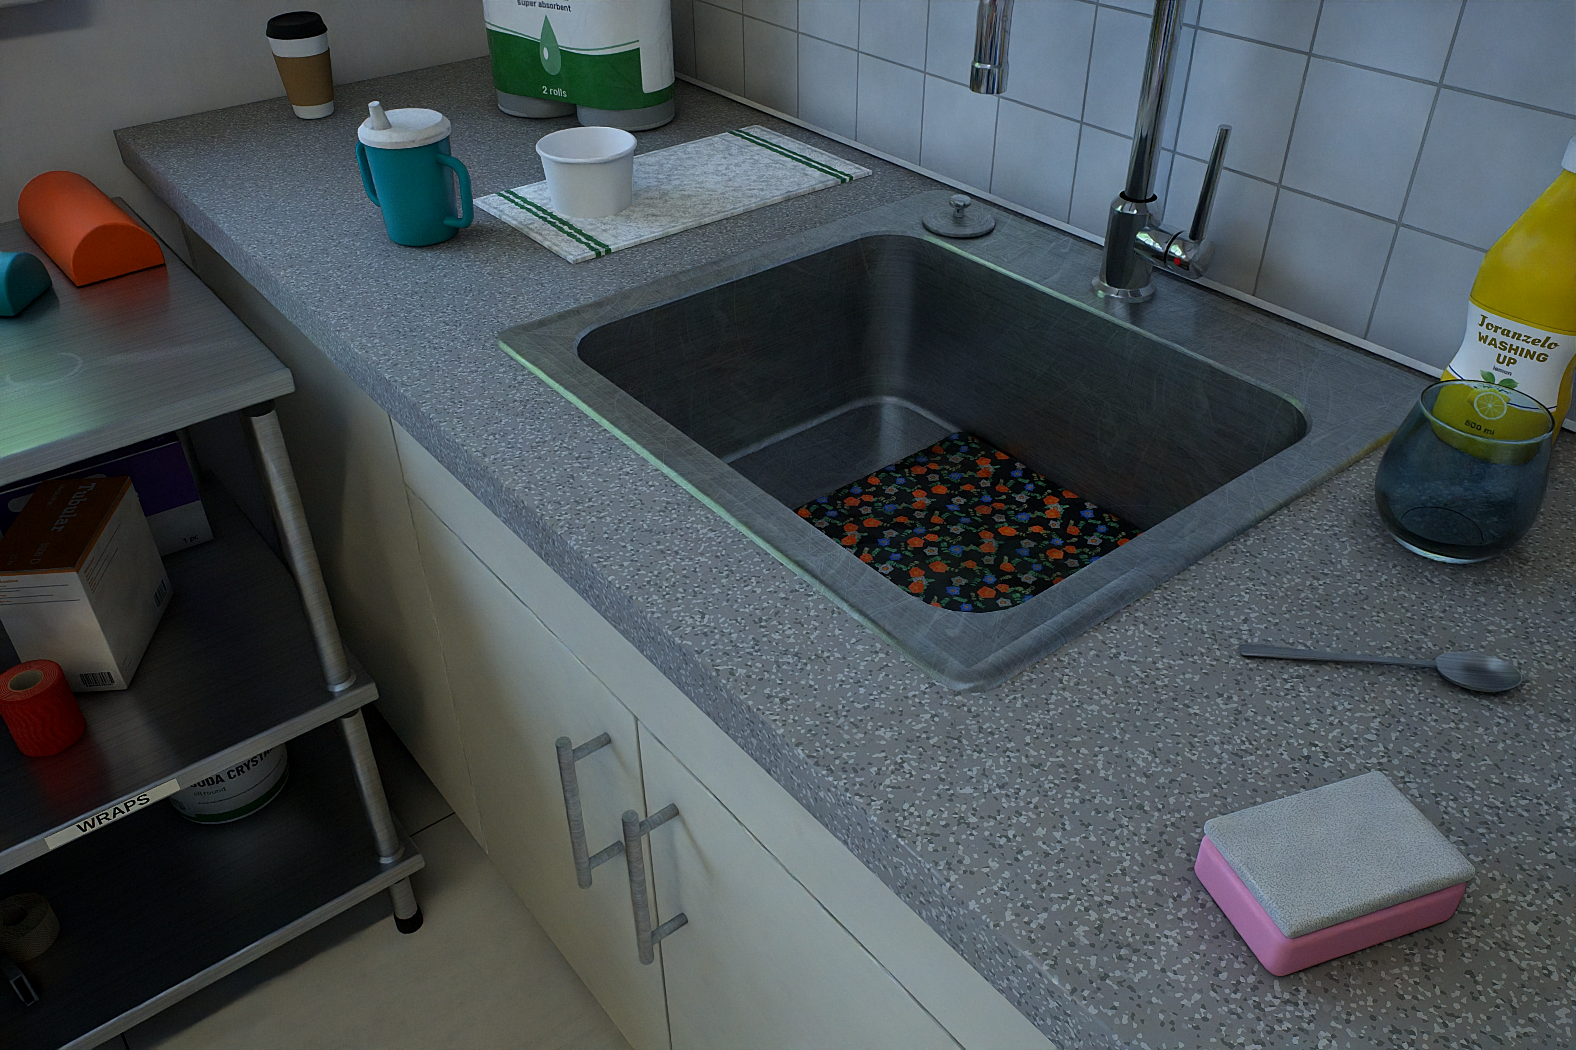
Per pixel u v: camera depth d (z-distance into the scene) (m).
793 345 1.157
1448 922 0.541
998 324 1.112
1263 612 0.711
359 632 1.575
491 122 1.433
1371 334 0.960
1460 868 0.520
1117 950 0.530
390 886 1.512
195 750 1.246
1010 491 1.111
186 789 1.483
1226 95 0.981
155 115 1.451
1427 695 0.655
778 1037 0.920
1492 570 0.741
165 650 1.369
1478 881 0.558
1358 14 0.878
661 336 1.056
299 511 1.194
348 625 1.614
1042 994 0.530
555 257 1.122
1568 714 0.643
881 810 0.594
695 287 1.063
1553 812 0.590
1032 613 0.708
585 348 1.004
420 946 1.546
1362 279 0.949
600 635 0.901
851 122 1.343
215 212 1.216
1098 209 1.123
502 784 1.288
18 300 1.192
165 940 1.392
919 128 1.265
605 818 1.054
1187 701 0.653
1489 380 0.812
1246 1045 0.494
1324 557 0.753
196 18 1.432
